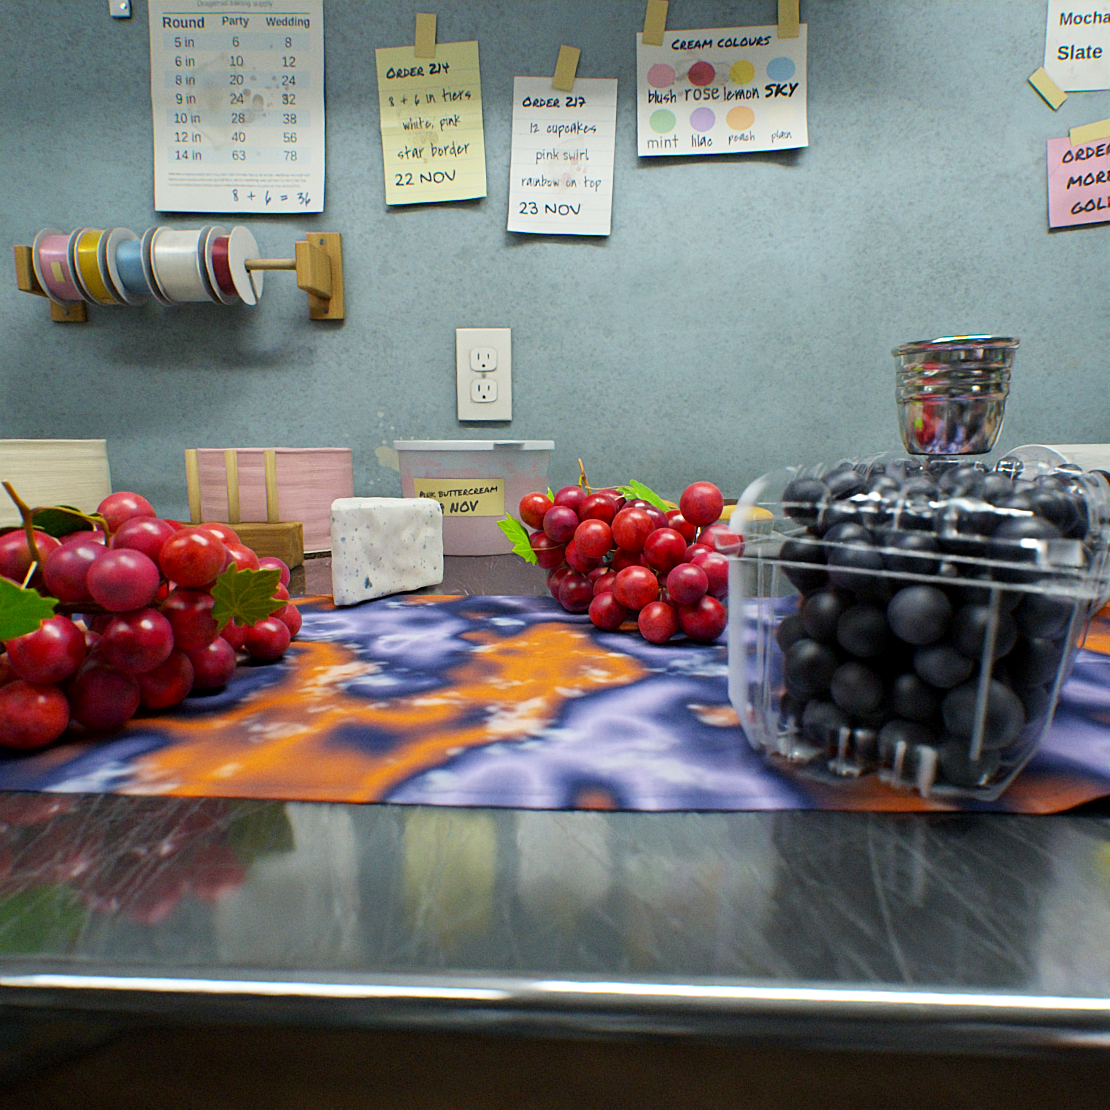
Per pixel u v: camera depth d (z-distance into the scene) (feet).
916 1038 0.502
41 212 3.183
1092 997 0.515
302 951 0.560
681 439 3.197
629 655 1.304
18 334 3.266
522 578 2.063
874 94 2.962
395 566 1.796
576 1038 0.512
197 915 0.602
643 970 0.540
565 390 3.190
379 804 0.785
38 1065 0.536
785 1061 0.507
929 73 2.941
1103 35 2.889
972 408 1.571
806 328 3.105
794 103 2.969
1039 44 2.908
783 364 3.131
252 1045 0.525
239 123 3.080
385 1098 0.526
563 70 2.996
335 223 3.133
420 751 0.912
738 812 0.768
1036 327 3.062
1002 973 0.536
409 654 1.315
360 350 3.206
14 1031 0.532
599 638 1.428
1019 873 0.660
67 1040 0.531
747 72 2.968
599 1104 0.519
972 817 0.758
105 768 0.865
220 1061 0.528
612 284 3.116
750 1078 0.510
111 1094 0.536
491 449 2.378
